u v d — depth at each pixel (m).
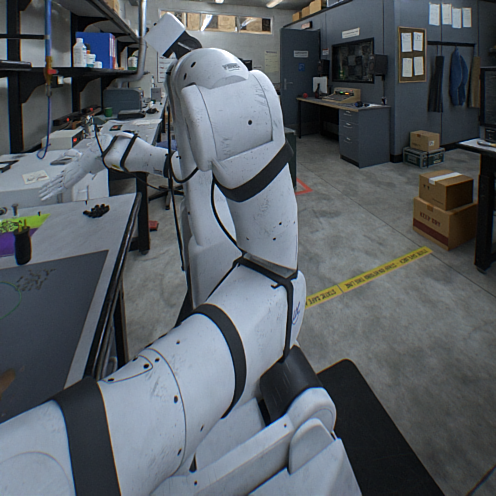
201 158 0.238
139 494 0.120
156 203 2.356
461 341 1.042
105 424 0.124
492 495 0.574
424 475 0.641
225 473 0.430
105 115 2.582
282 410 0.540
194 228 0.429
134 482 0.119
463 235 1.690
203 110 0.239
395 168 3.125
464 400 0.824
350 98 3.805
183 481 0.412
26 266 0.552
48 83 1.111
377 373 0.946
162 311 1.244
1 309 0.437
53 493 0.094
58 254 0.602
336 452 0.497
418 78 3.454
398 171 3.027
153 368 0.174
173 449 0.147
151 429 0.142
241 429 0.567
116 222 0.750
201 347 0.202
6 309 0.438
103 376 0.427
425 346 1.037
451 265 1.501
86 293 0.490
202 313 0.238
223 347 0.212
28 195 0.878
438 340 1.057
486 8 4.129
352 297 1.318
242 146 0.257
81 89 2.241
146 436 0.138
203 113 0.238
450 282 1.373
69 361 0.359
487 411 0.780
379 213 2.133
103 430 0.122
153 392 0.159
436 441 0.720
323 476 0.458
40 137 1.788
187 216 0.547
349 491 0.480
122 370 0.169
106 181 1.389
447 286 1.347
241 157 0.254
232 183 0.260
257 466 0.456
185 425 0.159
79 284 0.512
